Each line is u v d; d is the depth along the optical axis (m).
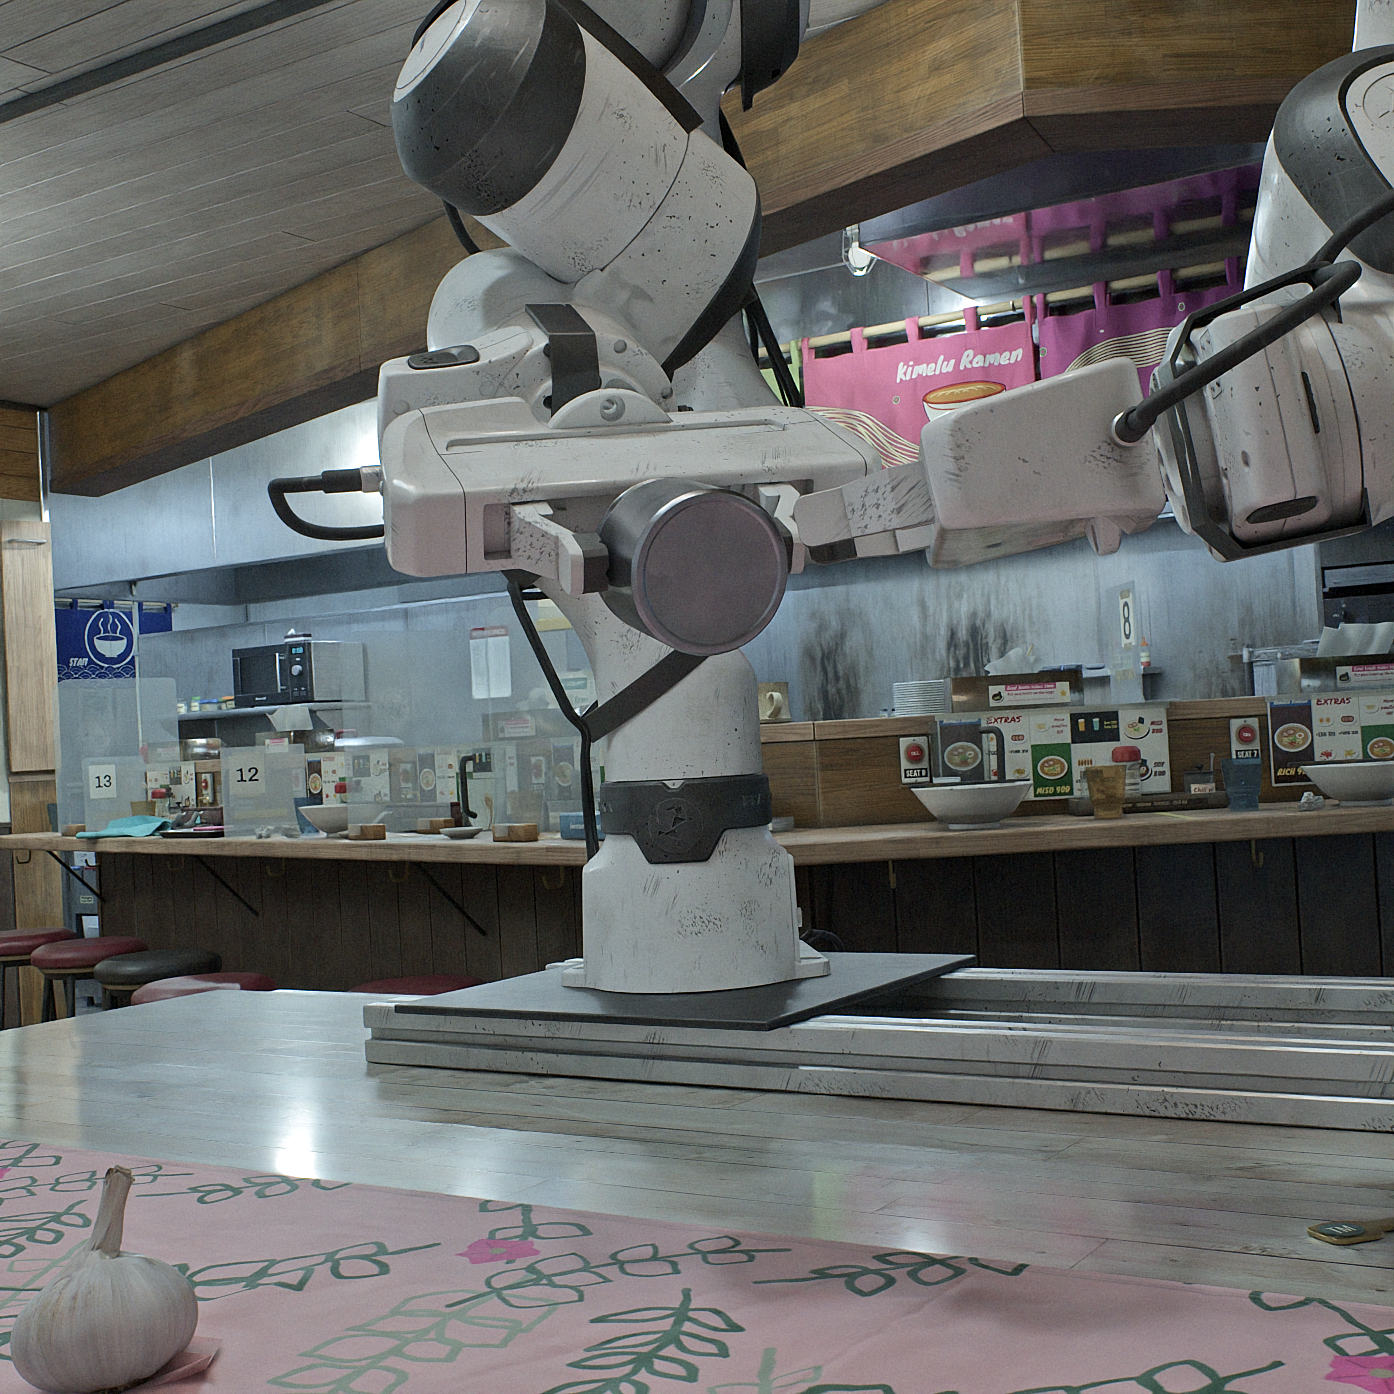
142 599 8.726
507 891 3.996
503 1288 0.696
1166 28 3.208
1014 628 8.664
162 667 8.597
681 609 0.629
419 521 0.658
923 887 3.249
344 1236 0.784
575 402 0.722
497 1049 1.171
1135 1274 0.671
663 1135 0.956
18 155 4.032
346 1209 0.832
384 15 3.388
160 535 7.609
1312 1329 0.597
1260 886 3.249
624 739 1.197
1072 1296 0.647
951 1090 0.993
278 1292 0.700
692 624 0.632
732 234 0.811
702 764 1.183
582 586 0.640
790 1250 0.725
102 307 5.394
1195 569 8.191
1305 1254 0.683
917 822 3.317
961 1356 0.592
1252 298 0.636
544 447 0.702
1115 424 0.550
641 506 0.636
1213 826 2.928
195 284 5.199
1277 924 3.248
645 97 0.787
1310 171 0.637
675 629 0.630
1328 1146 0.848
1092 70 3.207
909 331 5.084
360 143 4.089
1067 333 4.828
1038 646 8.602
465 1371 0.604
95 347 5.894
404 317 4.828
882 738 3.315
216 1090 1.162
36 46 3.434
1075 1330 0.610
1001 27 3.240
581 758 1.224
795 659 9.315
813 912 3.257
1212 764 3.246
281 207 4.526
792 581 9.319
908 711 5.408
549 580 1.196
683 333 0.830
